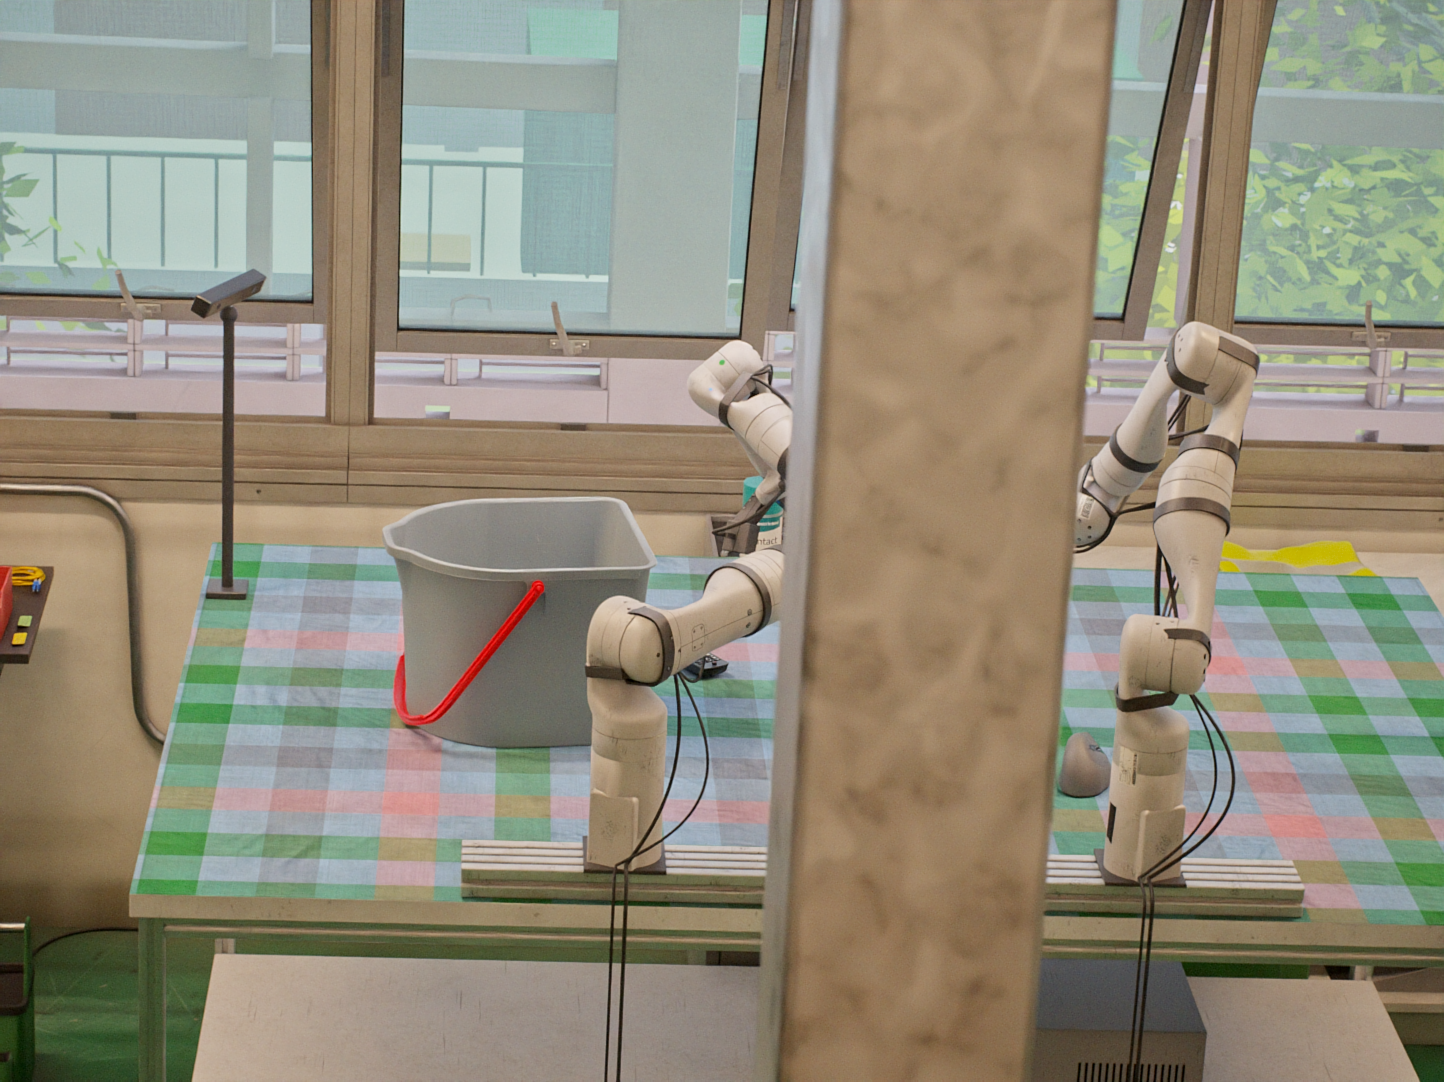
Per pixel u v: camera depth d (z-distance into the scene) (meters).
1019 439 1.394
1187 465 4.771
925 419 1.390
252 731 5.191
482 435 6.470
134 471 6.413
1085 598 5.846
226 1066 5.729
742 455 6.510
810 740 1.430
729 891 4.729
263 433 6.445
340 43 6.250
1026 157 1.359
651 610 4.621
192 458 6.437
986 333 1.380
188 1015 6.384
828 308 1.377
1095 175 1.365
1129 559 6.483
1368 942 4.773
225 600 5.666
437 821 4.932
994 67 1.348
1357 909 4.804
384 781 5.048
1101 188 1.370
